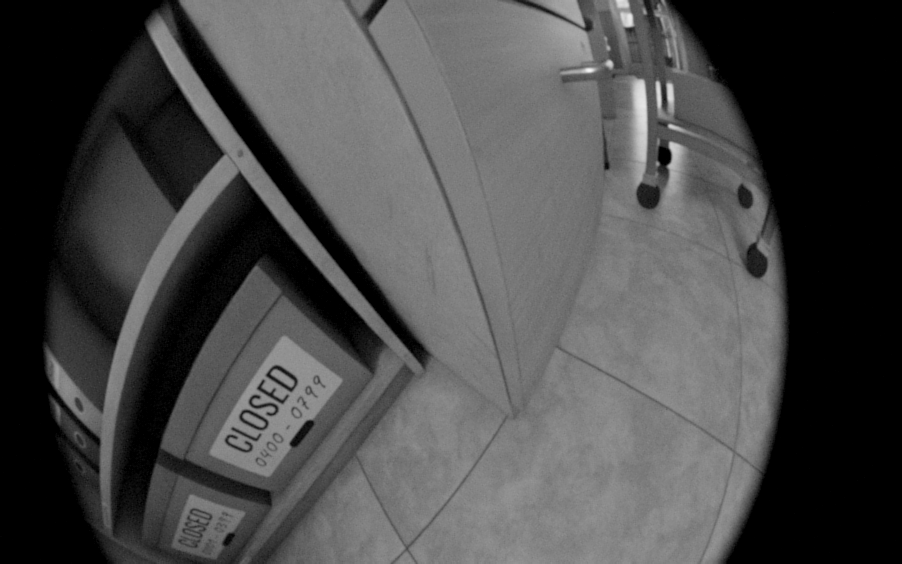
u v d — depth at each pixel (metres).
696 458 0.090
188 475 0.183
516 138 0.067
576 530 0.159
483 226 0.076
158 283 0.115
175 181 0.235
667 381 0.170
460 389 0.366
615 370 0.234
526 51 0.055
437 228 0.097
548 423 0.258
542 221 0.103
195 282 0.268
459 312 0.152
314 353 0.282
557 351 0.306
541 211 0.098
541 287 0.129
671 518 0.081
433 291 0.162
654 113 0.158
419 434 0.356
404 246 0.140
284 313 0.239
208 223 0.163
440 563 0.215
